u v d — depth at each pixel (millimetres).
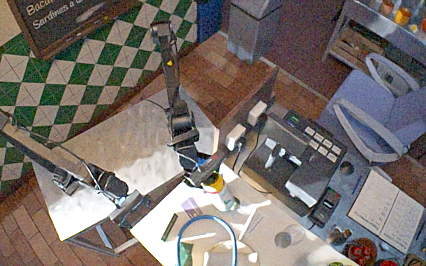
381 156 1733
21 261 1551
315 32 3257
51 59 1683
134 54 2324
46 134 1967
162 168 1234
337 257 902
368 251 968
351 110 1728
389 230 1044
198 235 984
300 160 1154
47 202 1086
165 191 2051
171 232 988
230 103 2586
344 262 884
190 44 2921
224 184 884
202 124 1388
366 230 1071
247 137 1408
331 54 2784
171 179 1223
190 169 864
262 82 1167
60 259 1626
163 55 975
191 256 909
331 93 2672
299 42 3134
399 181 2041
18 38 1409
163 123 1386
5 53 1380
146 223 1007
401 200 1136
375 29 2259
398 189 1173
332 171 1125
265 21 2513
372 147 1808
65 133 2139
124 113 1417
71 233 1009
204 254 916
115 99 2440
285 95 2652
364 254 969
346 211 1143
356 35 2740
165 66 948
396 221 1068
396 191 1167
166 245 954
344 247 1031
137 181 1189
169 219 1015
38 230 1747
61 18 1575
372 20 2234
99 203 1111
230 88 2697
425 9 2253
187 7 2536
